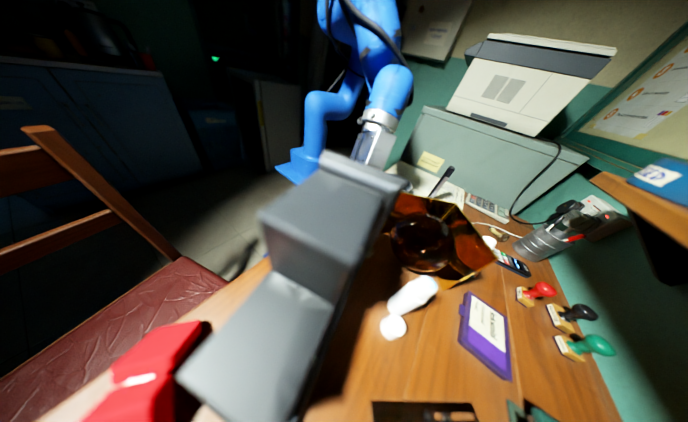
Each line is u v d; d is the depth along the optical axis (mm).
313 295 176
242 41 3876
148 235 464
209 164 1594
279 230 123
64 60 795
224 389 117
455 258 323
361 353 236
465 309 305
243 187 1533
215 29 3442
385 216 200
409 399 212
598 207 444
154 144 1163
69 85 820
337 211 145
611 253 386
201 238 1077
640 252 344
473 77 630
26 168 296
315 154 574
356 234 128
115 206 391
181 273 512
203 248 1031
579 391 258
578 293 396
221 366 125
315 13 1808
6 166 280
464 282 367
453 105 701
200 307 236
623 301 324
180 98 1341
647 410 240
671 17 578
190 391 180
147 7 1067
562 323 323
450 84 993
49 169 316
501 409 223
